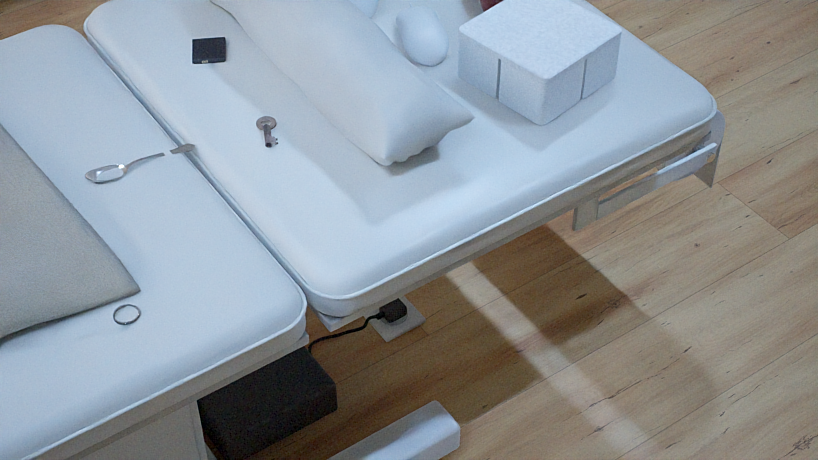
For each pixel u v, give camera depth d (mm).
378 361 2185
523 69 1628
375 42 1601
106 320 1423
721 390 2137
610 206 1837
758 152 2572
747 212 2446
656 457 2040
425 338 2222
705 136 1759
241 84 1728
